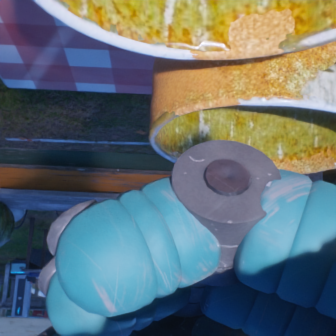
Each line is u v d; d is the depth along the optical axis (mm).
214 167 74
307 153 360
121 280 67
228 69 262
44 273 85
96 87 431
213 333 97
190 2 219
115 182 2407
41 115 3047
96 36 201
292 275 70
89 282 67
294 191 72
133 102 2807
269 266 71
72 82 424
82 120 3108
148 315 84
